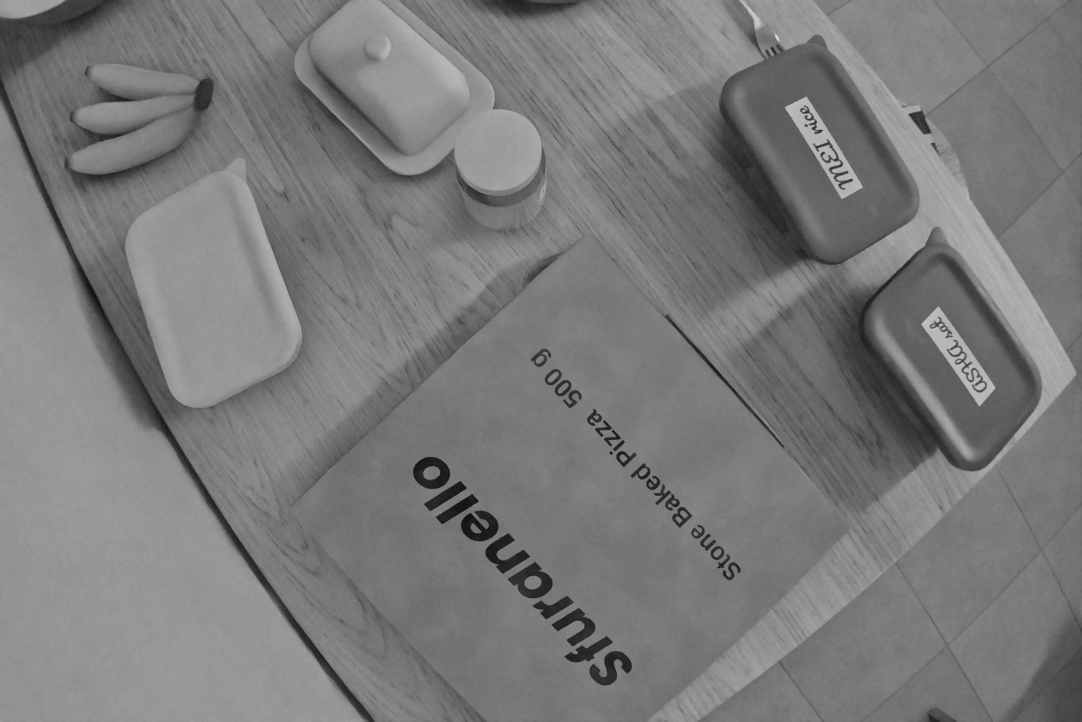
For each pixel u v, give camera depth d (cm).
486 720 58.2
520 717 58.2
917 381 57.9
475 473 60.1
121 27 68.5
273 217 66.3
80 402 53.6
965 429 57.5
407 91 61.1
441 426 60.4
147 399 66.4
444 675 58.5
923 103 144.3
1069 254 141.3
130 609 43.0
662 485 59.9
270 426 64.6
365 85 61.3
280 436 64.6
